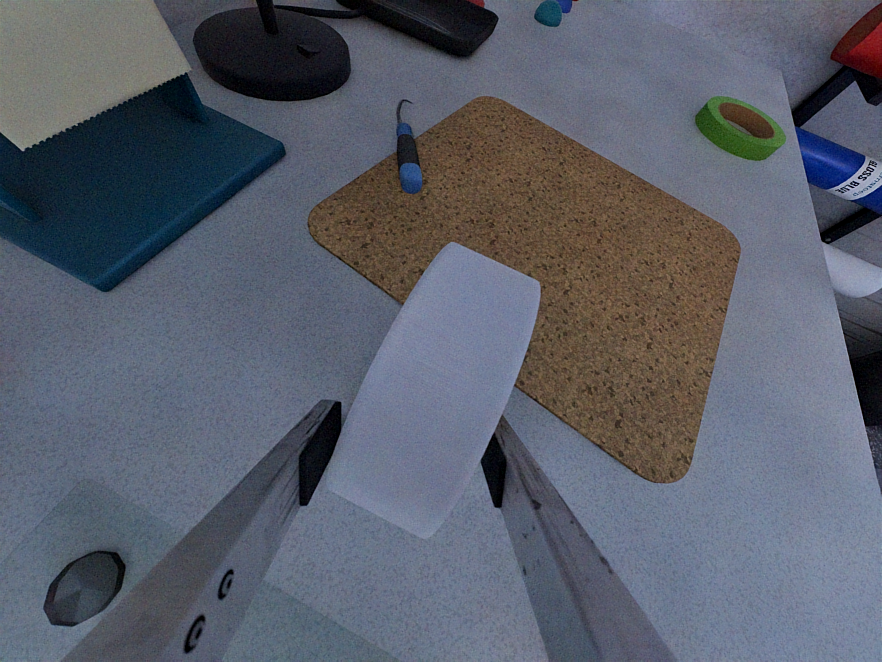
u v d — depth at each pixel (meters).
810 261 0.305
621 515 0.171
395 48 0.359
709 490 0.185
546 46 0.428
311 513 0.149
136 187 0.201
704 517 0.178
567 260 0.247
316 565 0.140
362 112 0.295
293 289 0.200
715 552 0.170
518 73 0.380
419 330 0.081
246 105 0.272
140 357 0.167
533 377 0.196
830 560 0.179
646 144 0.354
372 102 0.304
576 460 0.180
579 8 0.516
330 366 0.182
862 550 0.184
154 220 0.192
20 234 0.174
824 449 0.211
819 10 0.726
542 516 0.059
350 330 0.194
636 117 0.379
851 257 0.948
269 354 0.179
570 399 0.193
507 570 0.151
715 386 0.220
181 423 0.156
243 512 0.055
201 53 0.269
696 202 0.318
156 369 0.166
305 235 0.220
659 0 0.816
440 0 0.413
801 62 0.797
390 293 0.206
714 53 0.526
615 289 0.241
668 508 0.177
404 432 0.079
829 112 0.842
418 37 0.371
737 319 0.253
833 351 0.255
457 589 0.145
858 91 0.794
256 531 0.055
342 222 0.227
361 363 0.185
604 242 0.263
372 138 0.280
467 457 0.078
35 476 0.138
